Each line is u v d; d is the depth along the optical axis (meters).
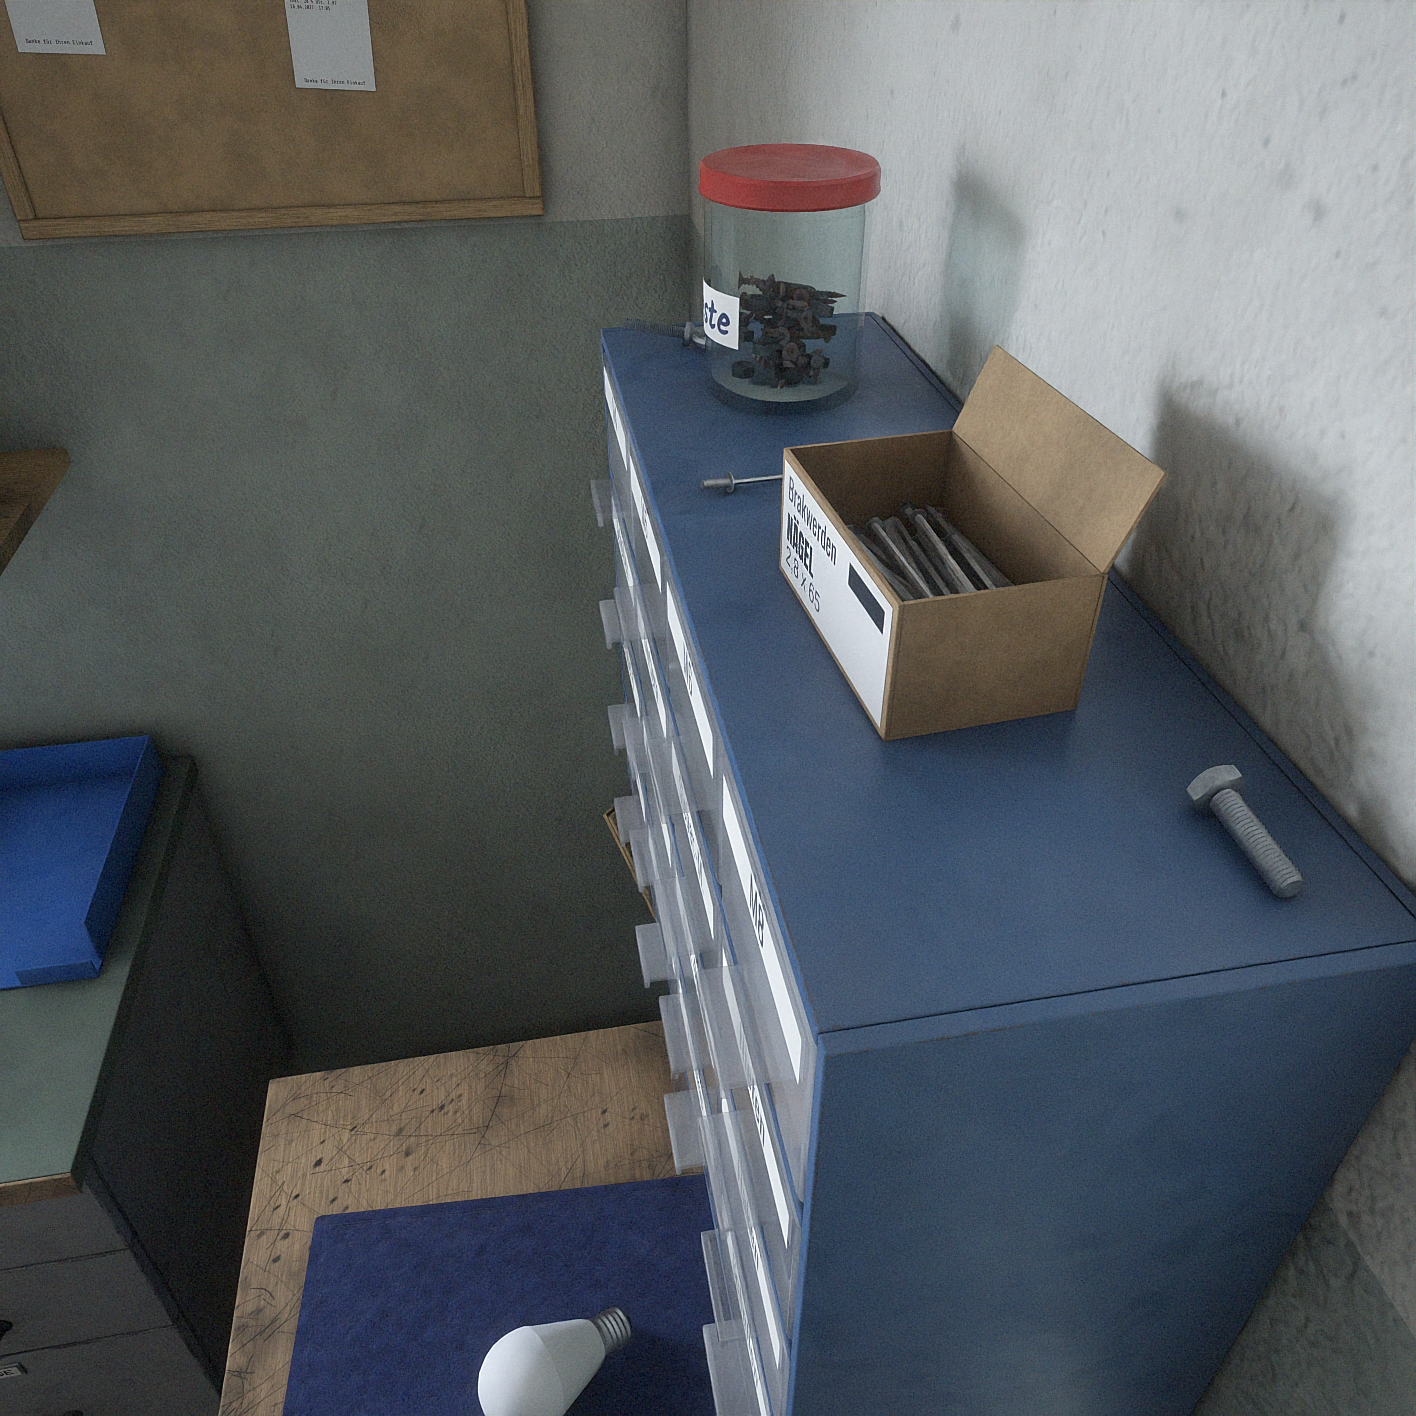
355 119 1.082
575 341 1.261
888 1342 0.322
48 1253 1.130
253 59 1.039
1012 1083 0.253
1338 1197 0.315
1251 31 0.298
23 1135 1.045
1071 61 0.389
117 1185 1.134
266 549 1.341
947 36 0.488
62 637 1.361
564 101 1.119
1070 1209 0.294
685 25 1.099
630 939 1.858
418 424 1.284
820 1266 0.288
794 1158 0.297
